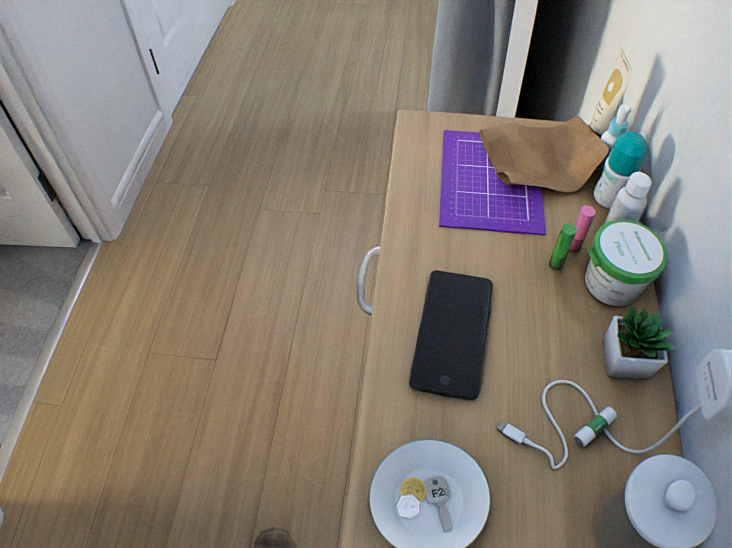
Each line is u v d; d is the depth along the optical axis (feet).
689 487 1.337
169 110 6.820
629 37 2.714
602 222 2.347
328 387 4.804
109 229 5.660
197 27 7.347
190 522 4.175
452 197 2.428
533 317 2.092
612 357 1.896
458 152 2.588
